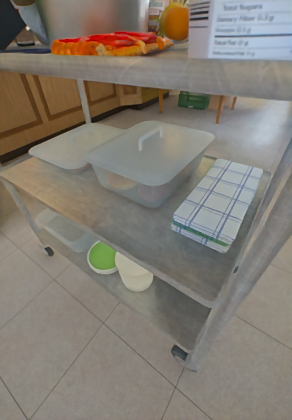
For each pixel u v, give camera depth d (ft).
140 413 1.993
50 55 0.711
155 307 2.072
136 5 1.051
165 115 8.611
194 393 2.083
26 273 3.215
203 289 1.140
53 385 2.180
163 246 1.377
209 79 0.459
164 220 1.560
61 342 2.477
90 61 0.623
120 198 1.785
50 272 3.210
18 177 2.125
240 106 9.102
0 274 3.222
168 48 0.989
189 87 0.497
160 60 0.498
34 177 2.110
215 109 8.934
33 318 2.701
